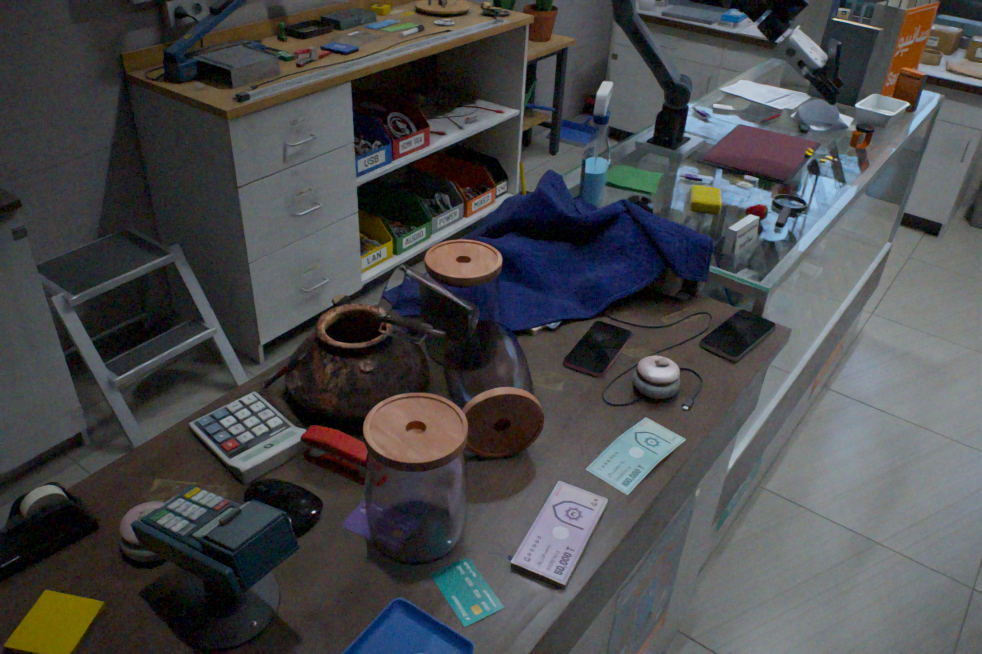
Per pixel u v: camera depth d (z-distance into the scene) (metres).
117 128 2.552
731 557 2.155
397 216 3.423
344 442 1.094
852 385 2.798
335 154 2.668
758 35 3.859
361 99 3.204
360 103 3.102
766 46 3.822
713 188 1.757
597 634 1.300
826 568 2.135
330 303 2.926
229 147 2.329
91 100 2.449
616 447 1.169
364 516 1.051
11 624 0.897
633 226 1.529
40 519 0.947
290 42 2.827
